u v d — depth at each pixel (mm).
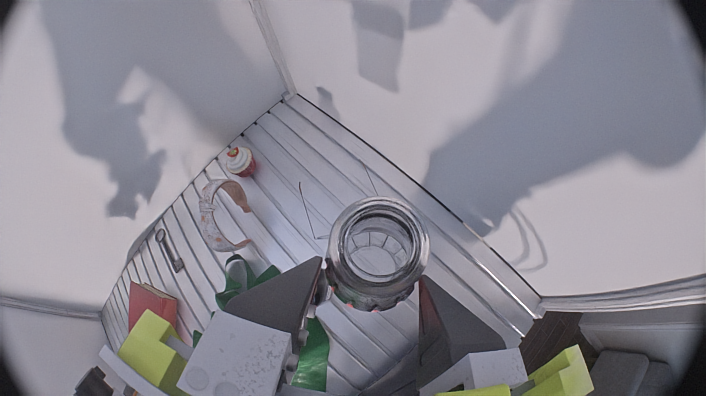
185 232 468
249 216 465
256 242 442
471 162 281
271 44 416
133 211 404
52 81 97
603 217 134
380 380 294
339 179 473
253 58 428
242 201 443
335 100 455
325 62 365
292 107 565
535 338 895
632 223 95
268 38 399
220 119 475
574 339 797
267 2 317
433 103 259
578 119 116
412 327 354
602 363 481
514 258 340
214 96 422
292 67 477
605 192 121
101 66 178
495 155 235
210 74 378
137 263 450
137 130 317
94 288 352
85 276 312
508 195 260
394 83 285
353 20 238
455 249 395
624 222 106
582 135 120
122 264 434
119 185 338
